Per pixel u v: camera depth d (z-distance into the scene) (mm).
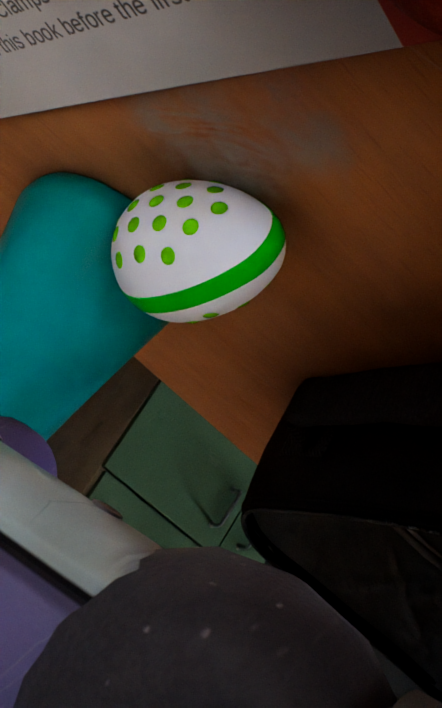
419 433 298
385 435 312
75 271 337
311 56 224
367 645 50
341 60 225
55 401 341
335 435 337
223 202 277
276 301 345
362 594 426
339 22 210
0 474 55
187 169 306
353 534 426
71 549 51
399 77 219
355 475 312
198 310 288
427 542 438
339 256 296
